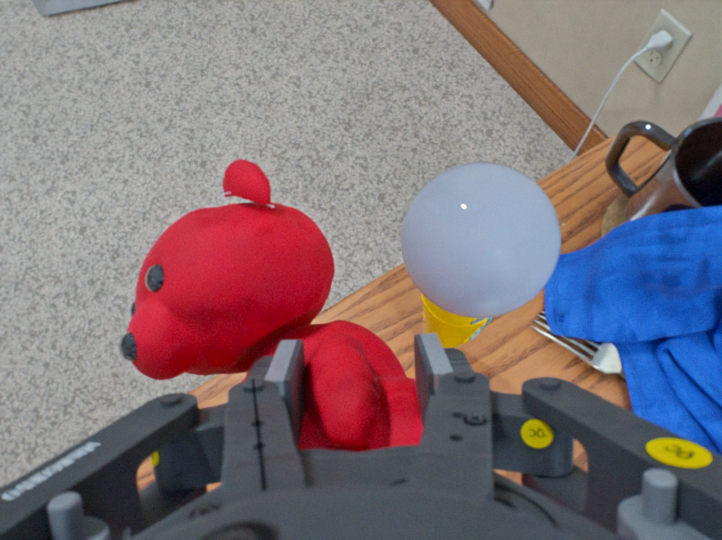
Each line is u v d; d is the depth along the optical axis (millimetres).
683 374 402
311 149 1360
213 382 420
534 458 130
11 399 1155
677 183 354
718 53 910
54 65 1490
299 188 1320
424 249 241
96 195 1333
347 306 439
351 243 1261
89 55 1499
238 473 88
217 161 1357
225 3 1552
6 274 1263
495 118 1374
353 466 104
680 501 94
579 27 1133
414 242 246
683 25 936
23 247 1288
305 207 1300
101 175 1354
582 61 1173
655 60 1010
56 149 1387
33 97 1452
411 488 51
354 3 1534
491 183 235
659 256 369
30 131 1411
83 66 1485
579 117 1247
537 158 1327
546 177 477
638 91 1088
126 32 1525
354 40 1484
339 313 437
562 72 1241
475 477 83
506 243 228
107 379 1164
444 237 234
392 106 1399
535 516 88
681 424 388
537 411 127
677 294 385
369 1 1535
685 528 93
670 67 996
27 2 1581
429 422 107
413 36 1482
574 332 408
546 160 1324
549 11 1181
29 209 1325
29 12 1566
